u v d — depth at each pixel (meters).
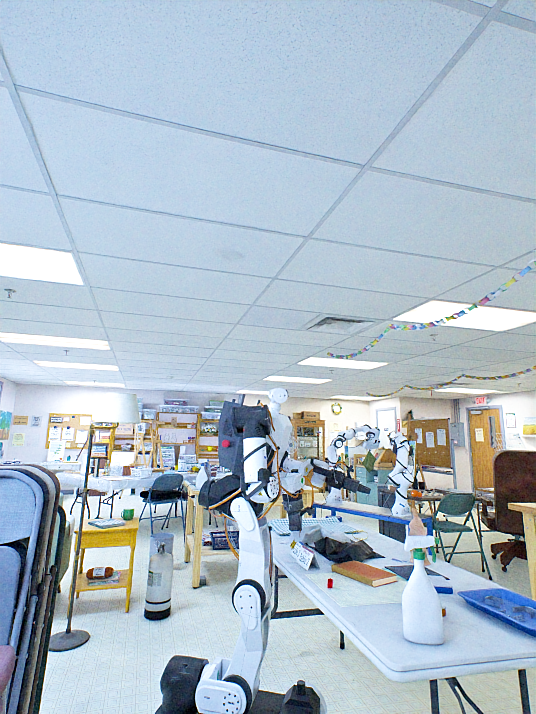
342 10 1.068
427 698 2.212
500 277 2.713
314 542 2.089
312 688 1.881
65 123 1.472
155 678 2.315
